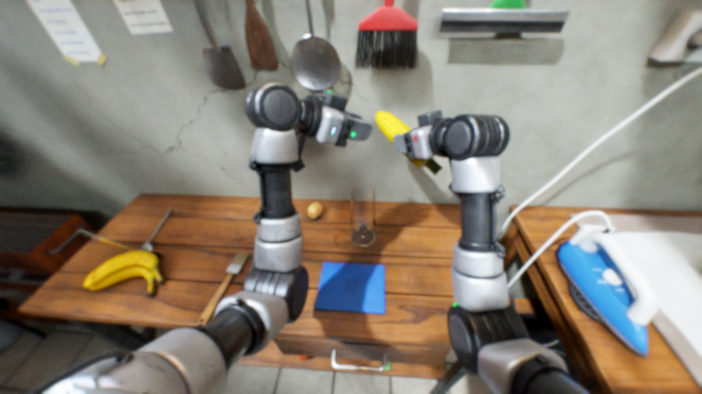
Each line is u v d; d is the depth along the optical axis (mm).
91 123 738
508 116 638
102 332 742
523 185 780
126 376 180
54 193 963
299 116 381
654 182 737
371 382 1086
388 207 840
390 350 577
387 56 525
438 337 540
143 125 731
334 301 598
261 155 371
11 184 947
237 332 299
